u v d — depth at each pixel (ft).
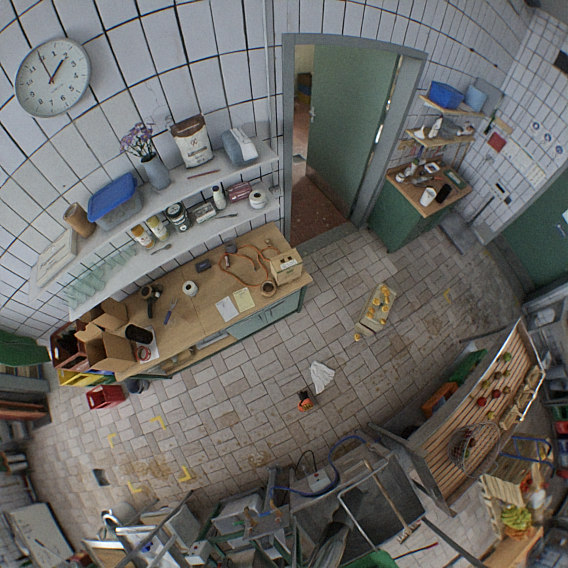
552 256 5.173
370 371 6.620
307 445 5.791
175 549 2.587
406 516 2.967
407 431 4.930
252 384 6.583
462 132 4.593
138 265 3.539
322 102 5.997
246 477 5.379
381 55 3.105
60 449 5.032
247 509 2.964
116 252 3.633
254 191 3.816
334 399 6.332
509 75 2.790
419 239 8.535
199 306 4.673
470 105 3.551
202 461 5.561
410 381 6.386
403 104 3.759
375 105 4.367
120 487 4.824
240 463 5.574
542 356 5.370
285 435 5.940
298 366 6.775
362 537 3.005
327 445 5.763
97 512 4.079
